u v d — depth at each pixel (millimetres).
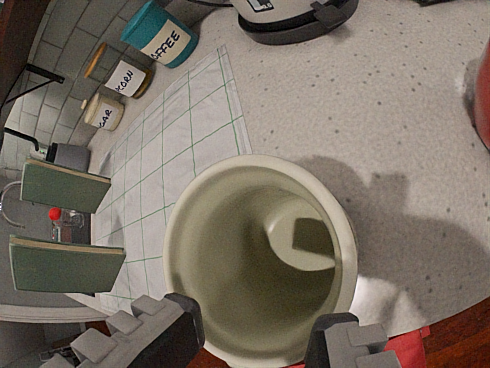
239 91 246
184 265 109
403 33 129
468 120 90
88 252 274
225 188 105
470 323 368
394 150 134
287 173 75
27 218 989
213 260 125
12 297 688
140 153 363
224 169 93
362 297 128
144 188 329
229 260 141
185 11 344
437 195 107
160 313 52
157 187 304
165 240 105
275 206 169
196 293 104
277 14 180
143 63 450
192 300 60
